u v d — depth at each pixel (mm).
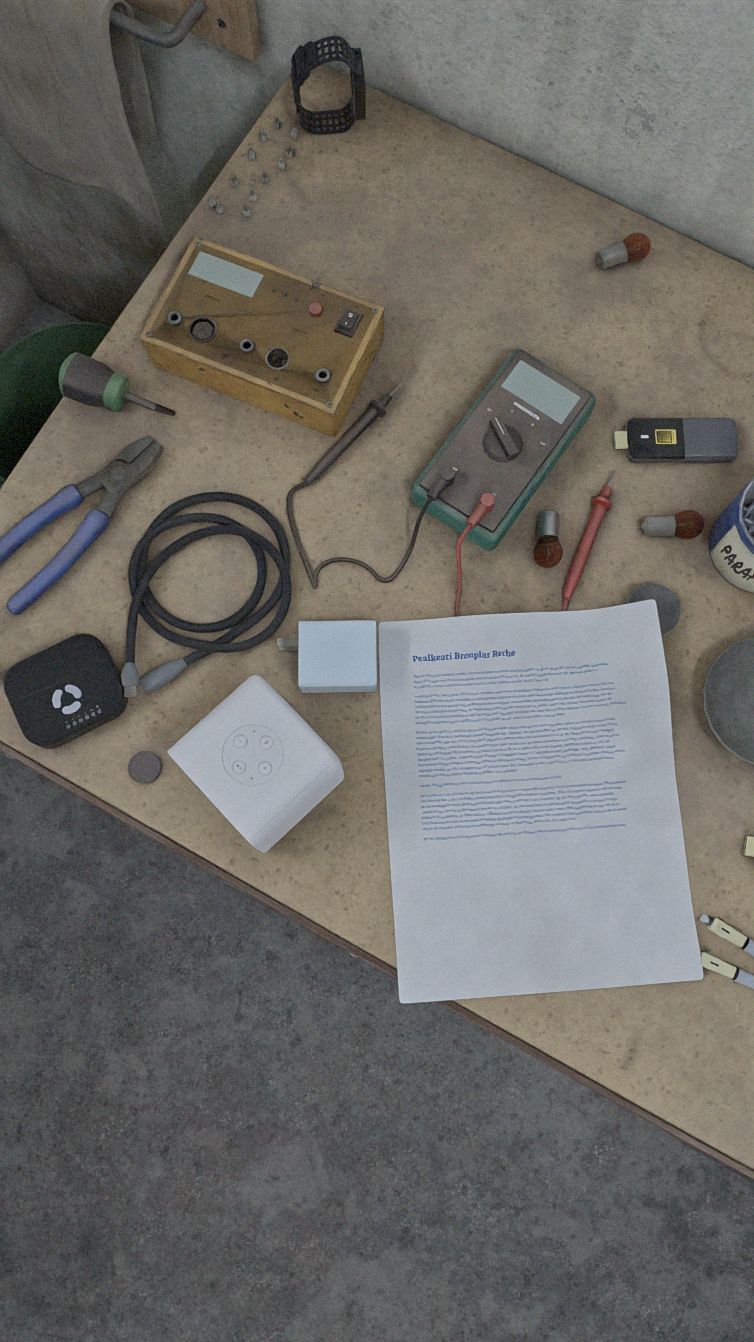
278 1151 1451
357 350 778
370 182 859
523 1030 710
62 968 1503
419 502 779
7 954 1507
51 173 1135
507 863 735
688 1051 708
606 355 826
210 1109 1462
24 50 951
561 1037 709
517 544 789
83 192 1325
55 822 1550
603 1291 1414
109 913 1522
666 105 750
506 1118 1464
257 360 775
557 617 770
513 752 752
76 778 745
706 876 735
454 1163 1450
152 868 1537
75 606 774
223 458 802
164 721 755
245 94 983
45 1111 1459
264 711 666
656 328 832
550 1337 1401
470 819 741
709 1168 1452
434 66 831
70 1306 1402
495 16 755
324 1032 1488
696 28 681
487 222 852
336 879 731
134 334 825
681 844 739
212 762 658
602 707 754
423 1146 1455
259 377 772
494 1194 1441
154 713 756
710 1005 715
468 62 809
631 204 859
